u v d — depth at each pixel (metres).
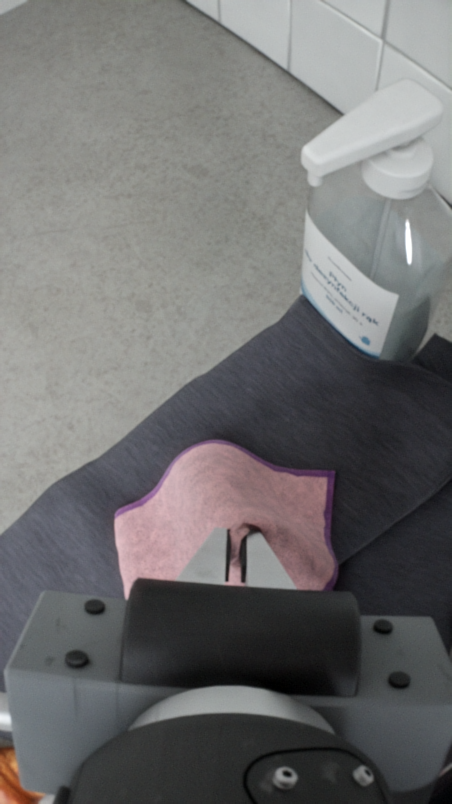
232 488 0.335
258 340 0.448
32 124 0.549
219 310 0.464
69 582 0.394
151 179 0.513
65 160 0.528
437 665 0.176
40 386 0.450
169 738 0.129
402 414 0.409
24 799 0.324
